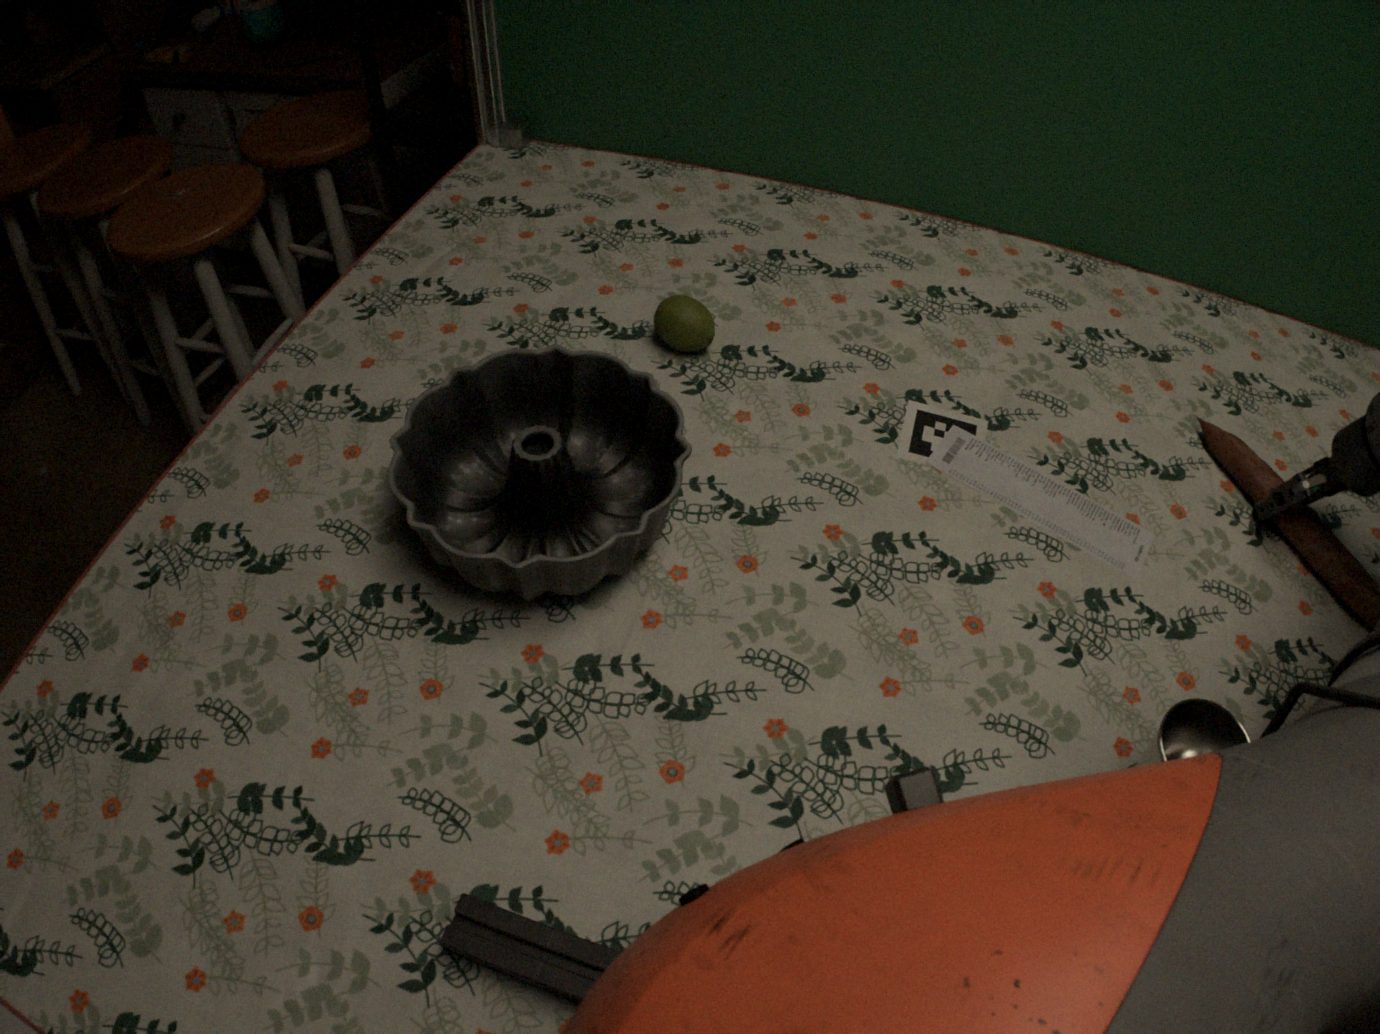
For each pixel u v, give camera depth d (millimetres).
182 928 548
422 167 2127
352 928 562
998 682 706
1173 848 159
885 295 1047
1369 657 239
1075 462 873
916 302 1040
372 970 544
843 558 788
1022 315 1034
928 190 1155
